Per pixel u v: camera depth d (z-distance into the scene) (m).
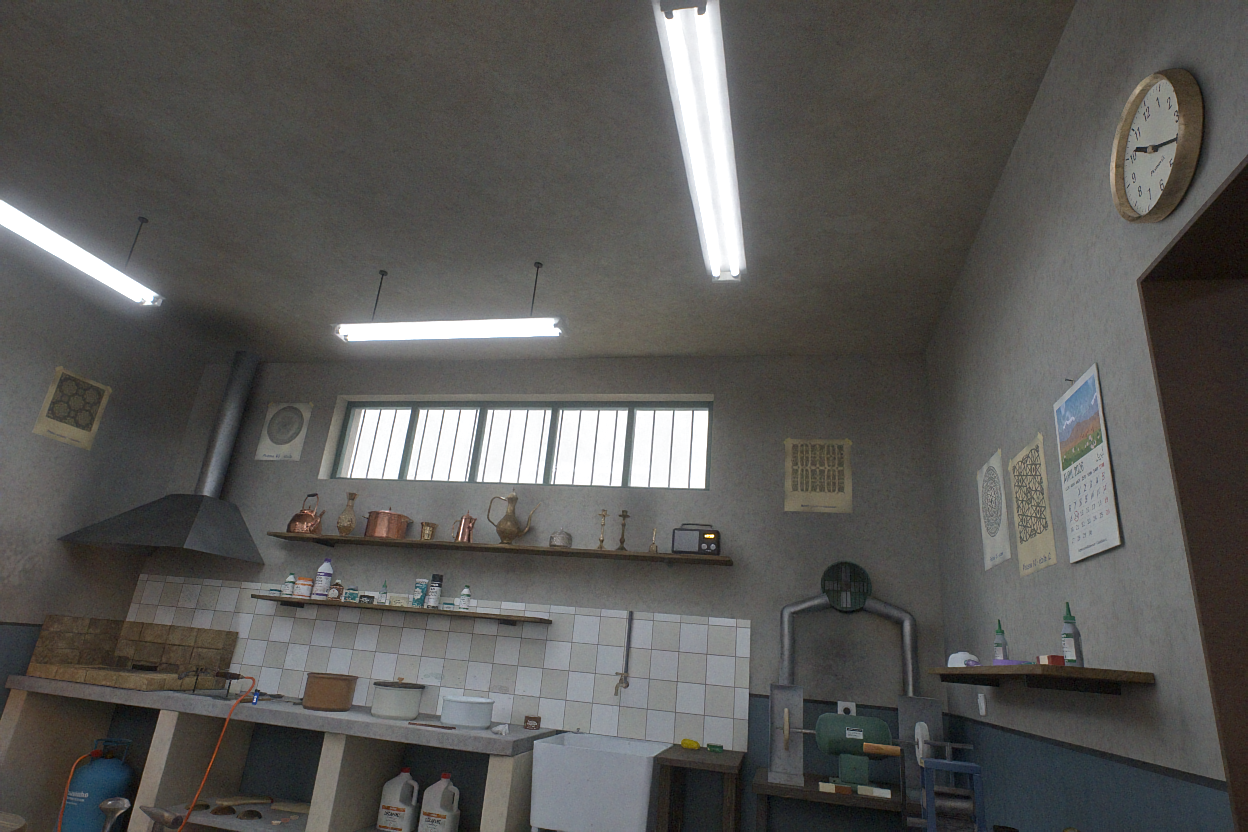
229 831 3.886
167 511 4.221
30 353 3.927
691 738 3.506
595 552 3.736
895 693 3.381
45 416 4.008
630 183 2.750
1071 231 1.893
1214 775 1.238
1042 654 2.087
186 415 4.957
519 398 4.504
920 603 3.492
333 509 4.449
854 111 2.300
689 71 1.786
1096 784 1.712
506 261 3.389
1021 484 2.285
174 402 4.859
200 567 4.526
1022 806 2.249
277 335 4.497
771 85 2.228
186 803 3.582
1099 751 1.698
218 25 2.190
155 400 4.712
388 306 3.962
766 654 3.573
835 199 2.733
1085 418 1.781
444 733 3.172
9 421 3.822
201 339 4.673
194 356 4.988
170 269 3.765
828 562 3.659
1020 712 2.279
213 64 2.346
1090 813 1.744
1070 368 1.895
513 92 2.351
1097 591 1.719
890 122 2.331
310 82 2.387
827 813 3.273
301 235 3.325
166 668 4.178
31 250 3.696
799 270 3.238
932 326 3.631
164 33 2.238
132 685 3.668
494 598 4.004
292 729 4.008
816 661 3.509
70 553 4.155
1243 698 1.221
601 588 3.884
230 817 3.404
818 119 2.347
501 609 3.960
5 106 2.632
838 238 2.975
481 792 3.656
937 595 3.487
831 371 4.014
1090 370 1.757
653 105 2.352
